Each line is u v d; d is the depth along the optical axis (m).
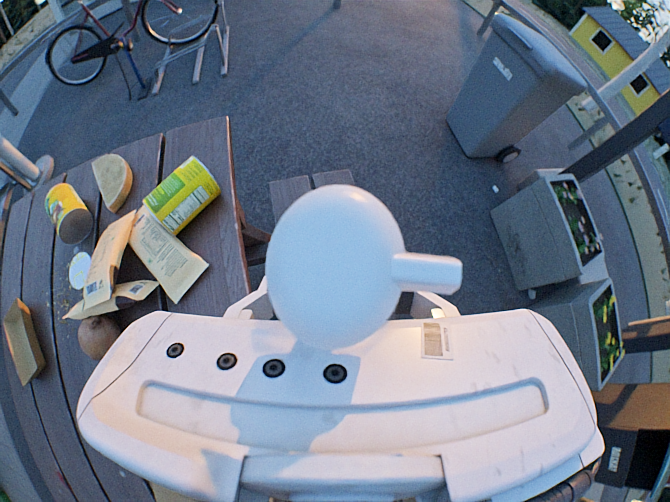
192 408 0.062
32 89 1.130
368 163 1.310
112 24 1.592
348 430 0.060
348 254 0.053
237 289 0.343
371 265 0.053
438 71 1.758
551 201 0.914
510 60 0.823
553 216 0.920
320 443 0.056
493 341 0.082
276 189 0.714
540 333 0.081
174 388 0.067
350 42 1.695
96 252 0.268
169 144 0.393
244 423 0.060
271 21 1.690
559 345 0.073
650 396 0.435
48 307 0.260
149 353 0.076
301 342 0.088
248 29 1.609
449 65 1.841
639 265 1.722
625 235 1.769
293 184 0.727
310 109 1.372
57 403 0.209
